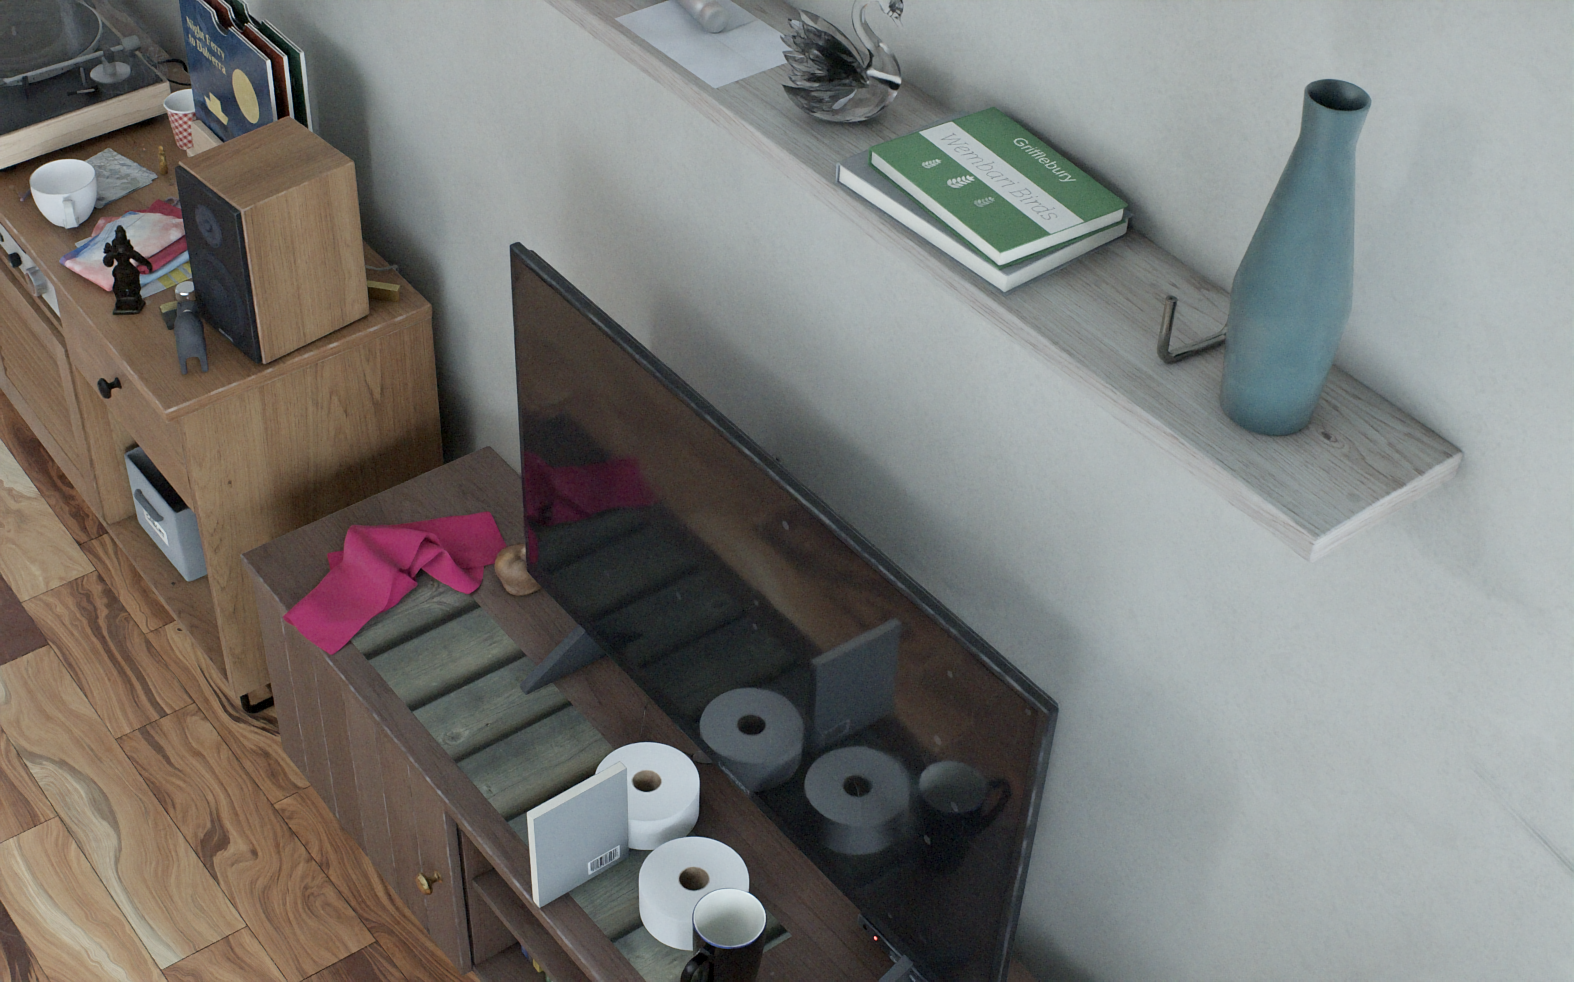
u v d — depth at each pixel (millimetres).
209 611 3576
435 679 2897
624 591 2731
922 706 2241
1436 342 1756
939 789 2282
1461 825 1960
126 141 3555
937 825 2316
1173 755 2287
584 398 2603
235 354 3128
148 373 3086
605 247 2871
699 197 2622
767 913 2624
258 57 3147
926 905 2410
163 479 3718
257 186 2969
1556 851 1870
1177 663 2218
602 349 2511
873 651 2279
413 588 3028
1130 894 2461
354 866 3368
